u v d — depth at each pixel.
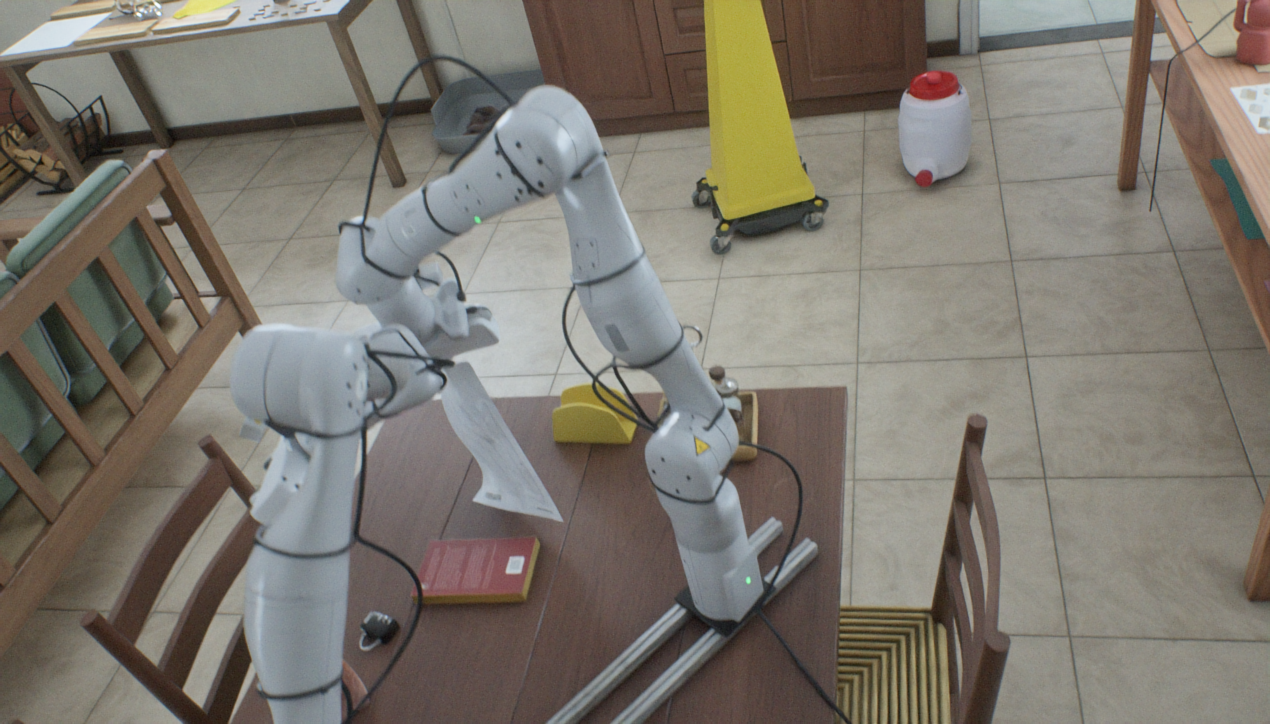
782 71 3.958
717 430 1.248
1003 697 2.087
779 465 1.657
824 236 3.446
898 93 3.972
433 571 1.602
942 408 2.735
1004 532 2.394
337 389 0.908
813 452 1.664
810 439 1.687
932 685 1.640
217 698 1.685
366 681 1.491
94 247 2.772
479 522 1.690
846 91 3.968
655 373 1.217
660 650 1.434
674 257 3.526
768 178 3.384
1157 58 3.916
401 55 4.683
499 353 3.303
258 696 1.509
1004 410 2.686
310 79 4.844
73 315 2.704
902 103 3.479
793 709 1.327
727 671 1.388
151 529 2.985
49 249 2.682
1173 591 2.193
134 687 2.548
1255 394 2.562
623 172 4.048
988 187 3.478
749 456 1.669
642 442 1.759
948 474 2.559
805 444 1.681
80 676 2.610
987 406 2.709
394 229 1.175
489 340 1.470
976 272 3.144
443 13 4.514
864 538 2.459
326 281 3.857
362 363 0.940
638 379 3.070
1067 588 2.249
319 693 0.969
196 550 2.880
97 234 2.784
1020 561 2.325
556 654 1.463
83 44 4.147
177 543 1.677
